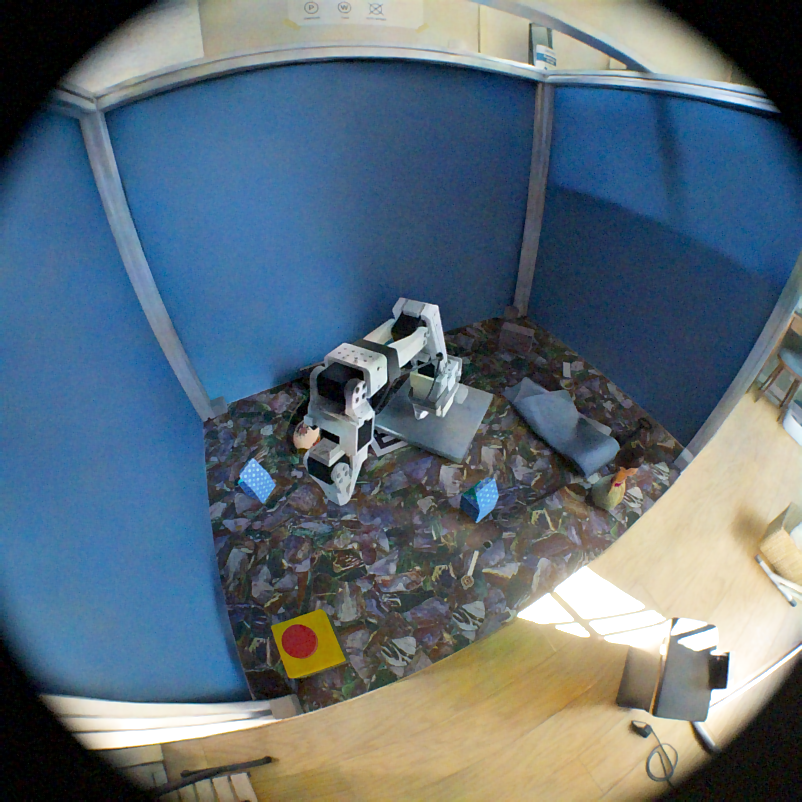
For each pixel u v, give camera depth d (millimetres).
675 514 1186
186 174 365
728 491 1210
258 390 686
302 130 403
